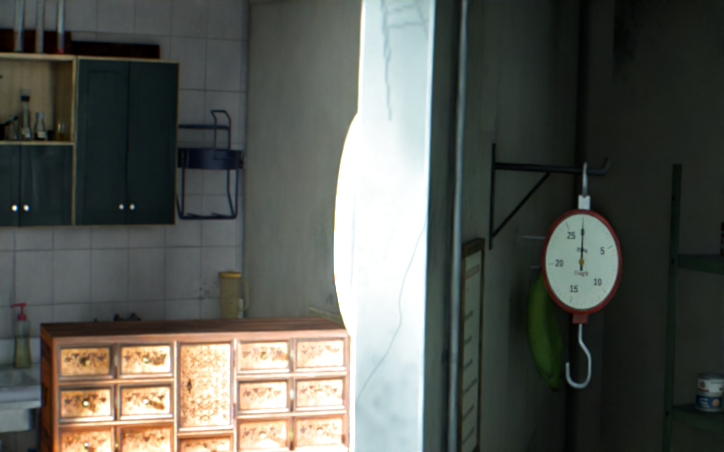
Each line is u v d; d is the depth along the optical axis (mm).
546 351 3106
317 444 4721
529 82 3370
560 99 4201
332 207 6223
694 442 4431
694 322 4417
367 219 2102
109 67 6075
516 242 3243
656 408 4564
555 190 4164
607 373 4750
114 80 6100
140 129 6218
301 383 4670
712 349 4358
